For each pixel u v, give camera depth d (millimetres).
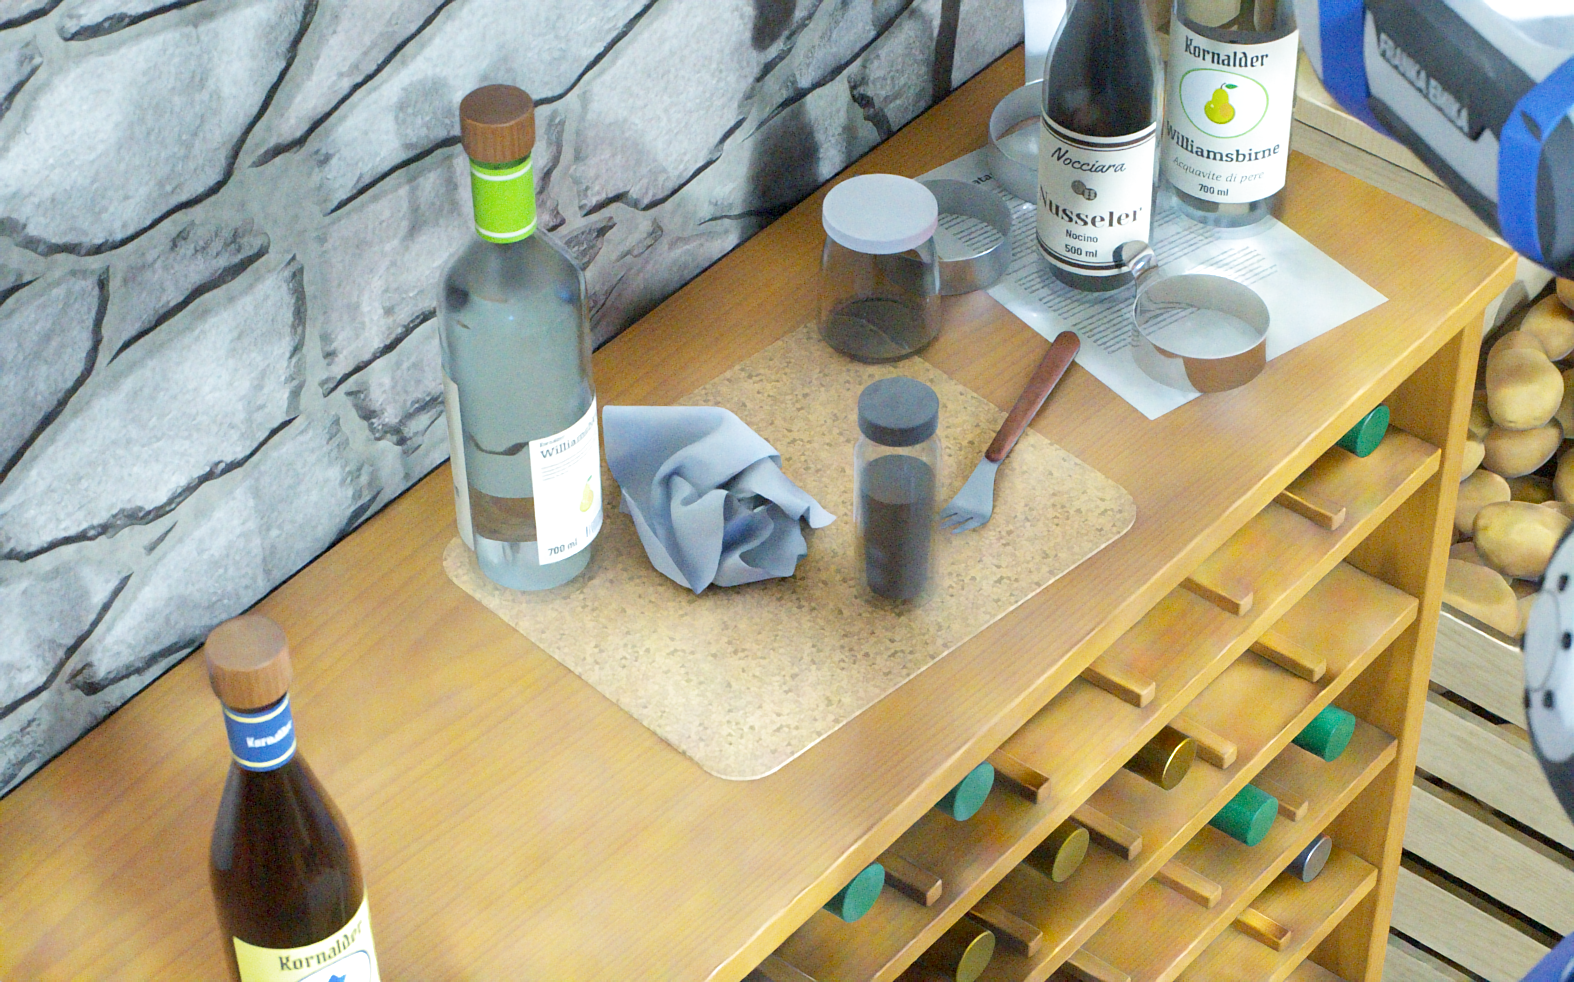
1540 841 2587
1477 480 2767
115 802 1750
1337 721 2266
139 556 1758
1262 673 2191
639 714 1787
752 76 1979
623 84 1886
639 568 1858
